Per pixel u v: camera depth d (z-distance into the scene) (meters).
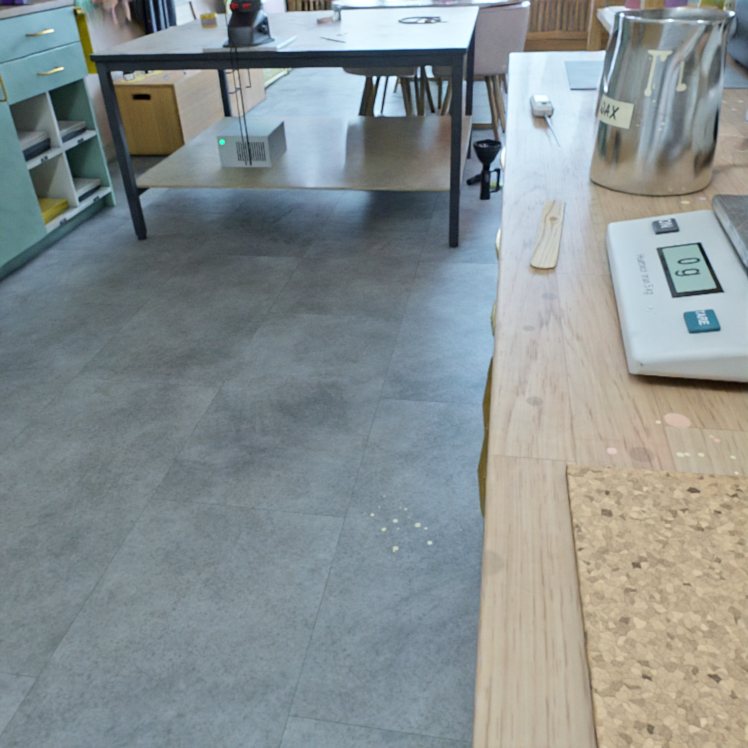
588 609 0.237
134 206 2.922
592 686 0.214
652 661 0.219
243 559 1.454
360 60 2.468
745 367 0.337
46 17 2.776
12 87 2.610
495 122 3.910
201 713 1.171
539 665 0.226
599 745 0.199
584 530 0.267
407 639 1.275
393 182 2.791
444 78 5.665
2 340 2.299
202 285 2.593
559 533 0.274
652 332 0.363
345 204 3.280
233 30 2.500
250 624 1.317
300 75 6.204
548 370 0.373
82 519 1.574
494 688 0.220
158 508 1.594
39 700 1.203
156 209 3.333
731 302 0.370
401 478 1.645
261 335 2.254
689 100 0.554
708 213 0.474
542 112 0.834
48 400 1.987
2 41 2.544
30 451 1.792
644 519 0.271
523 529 0.277
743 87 0.928
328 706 1.172
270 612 1.338
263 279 2.615
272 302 2.450
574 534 0.267
